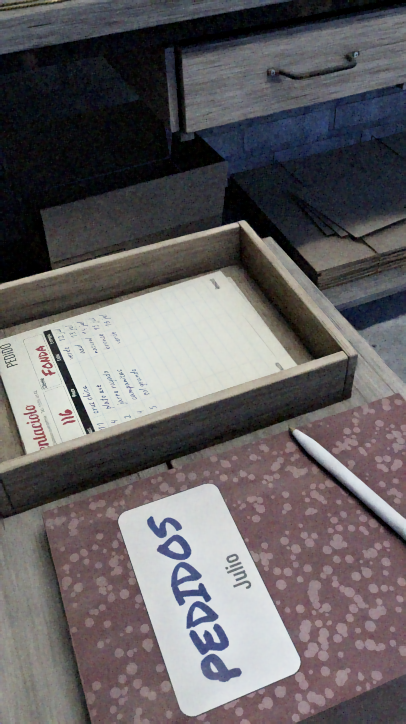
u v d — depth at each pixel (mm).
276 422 407
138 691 280
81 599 311
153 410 407
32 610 329
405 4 989
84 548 330
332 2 951
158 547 329
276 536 330
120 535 334
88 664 289
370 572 314
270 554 323
